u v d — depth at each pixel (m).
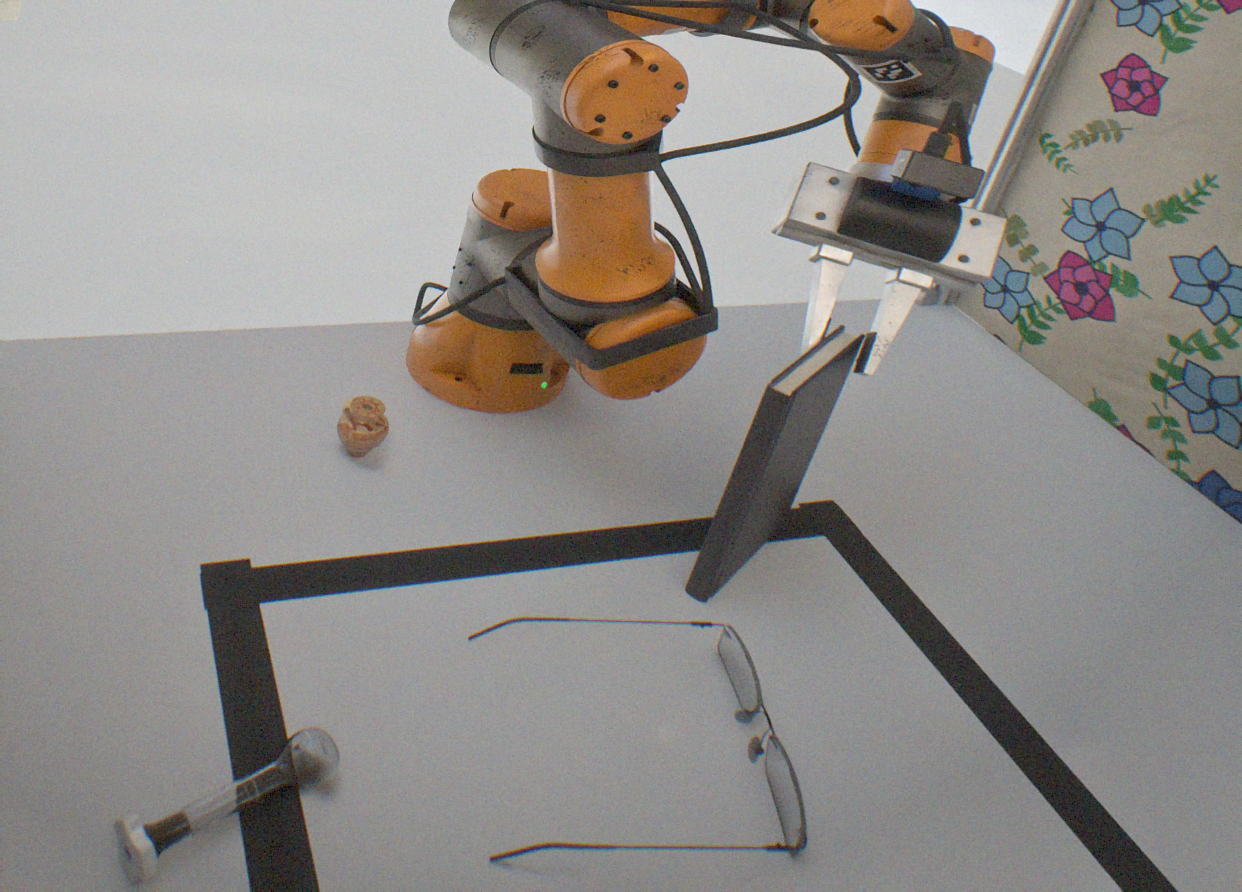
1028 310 1.096
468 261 0.887
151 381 0.870
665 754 0.623
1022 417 0.997
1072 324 1.050
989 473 0.911
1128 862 0.600
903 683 0.694
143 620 0.658
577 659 0.676
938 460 0.918
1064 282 1.061
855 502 0.852
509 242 0.850
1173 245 0.965
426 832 0.561
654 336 0.750
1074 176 1.060
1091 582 0.805
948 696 0.689
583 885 0.548
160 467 0.782
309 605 0.686
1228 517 0.901
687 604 0.730
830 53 0.744
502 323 0.884
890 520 0.838
